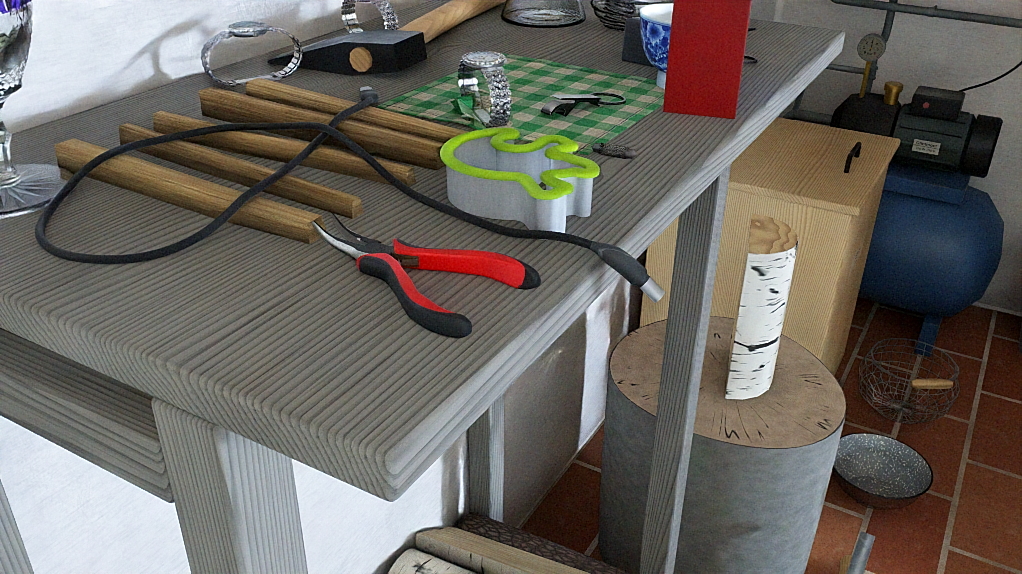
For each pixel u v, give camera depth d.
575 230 0.524
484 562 1.321
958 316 2.514
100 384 0.479
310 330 0.427
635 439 1.481
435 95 0.741
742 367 1.437
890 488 1.894
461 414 0.389
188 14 0.773
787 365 1.556
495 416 1.433
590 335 1.866
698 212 1.077
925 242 2.195
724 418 1.424
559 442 1.870
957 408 2.143
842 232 1.696
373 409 0.374
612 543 1.643
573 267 0.485
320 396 0.381
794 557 1.508
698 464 1.413
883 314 2.518
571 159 0.542
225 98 0.673
